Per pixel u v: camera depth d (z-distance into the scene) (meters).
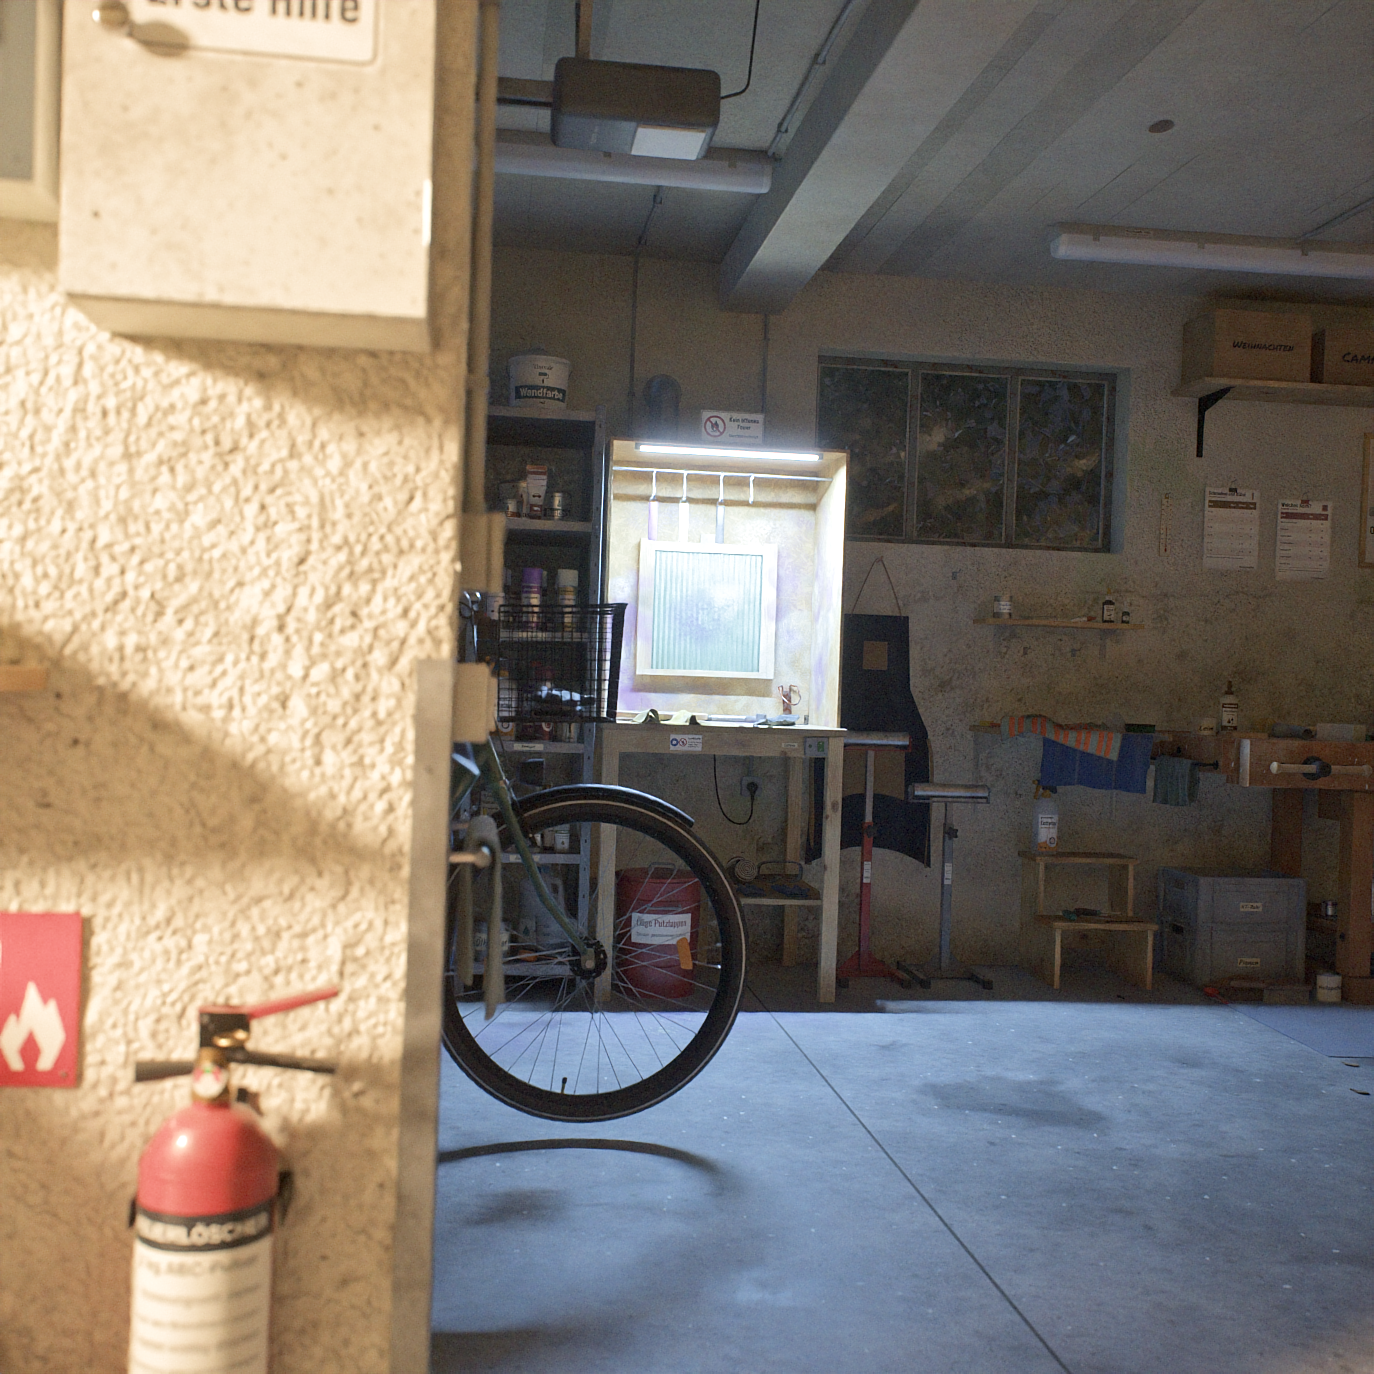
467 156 1.389
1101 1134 3.454
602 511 4.969
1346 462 5.696
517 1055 3.970
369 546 1.366
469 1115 3.422
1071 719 5.557
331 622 1.361
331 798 1.363
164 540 1.341
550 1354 2.241
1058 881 5.556
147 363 1.339
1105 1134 3.455
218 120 1.212
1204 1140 3.440
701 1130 3.368
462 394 1.387
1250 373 5.364
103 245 1.201
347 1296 1.367
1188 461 5.614
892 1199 2.964
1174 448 5.606
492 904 1.644
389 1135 1.372
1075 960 5.566
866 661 5.430
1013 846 5.532
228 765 1.350
